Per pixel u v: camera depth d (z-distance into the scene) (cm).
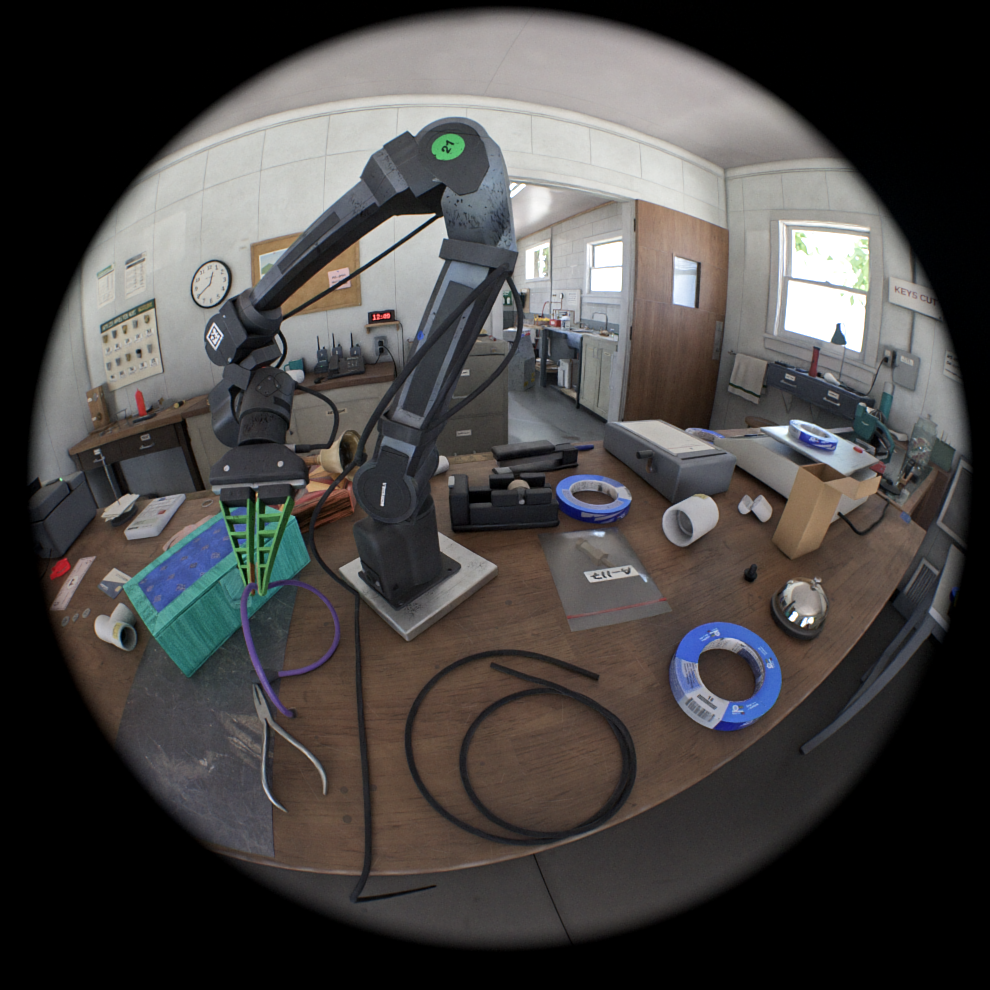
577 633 33.4
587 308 452.5
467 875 53.6
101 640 21.8
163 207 98.6
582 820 16.8
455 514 47.1
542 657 30.4
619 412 256.0
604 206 349.2
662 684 27.0
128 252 100.8
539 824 16.8
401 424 27.2
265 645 29.4
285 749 20.1
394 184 18.5
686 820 62.0
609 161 162.9
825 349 154.7
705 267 205.3
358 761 20.6
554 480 62.0
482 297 24.0
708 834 55.0
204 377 162.8
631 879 47.9
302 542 40.4
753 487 59.2
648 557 43.4
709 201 186.9
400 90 109.2
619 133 151.3
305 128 110.3
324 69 70.8
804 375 151.6
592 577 37.6
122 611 24.5
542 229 527.3
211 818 11.5
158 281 122.4
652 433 64.7
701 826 58.5
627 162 164.6
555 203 369.6
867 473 47.1
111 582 31.0
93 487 132.1
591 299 434.7
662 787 18.1
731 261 210.1
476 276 22.9
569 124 145.2
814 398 147.8
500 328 203.0
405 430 27.2
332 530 48.5
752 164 144.6
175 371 153.2
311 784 17.8
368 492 30.7
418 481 31.6
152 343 137.4
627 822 66.3
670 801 69.7
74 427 110.8
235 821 12.4
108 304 109.5
